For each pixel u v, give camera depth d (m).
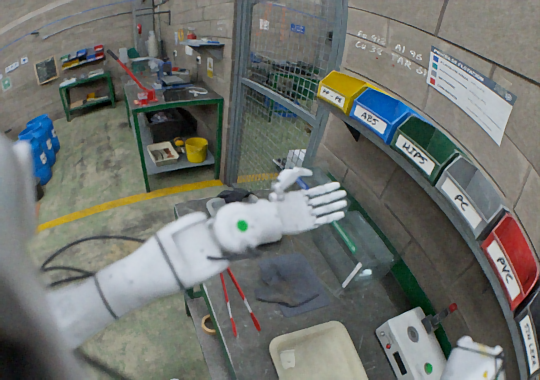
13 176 0.106
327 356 0.636
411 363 0.540
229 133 1.800
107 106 3.678
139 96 1.446
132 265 0.350
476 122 0.170
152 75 2.116
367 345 0.653
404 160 0.418
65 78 2.827
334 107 0.543
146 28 2.315
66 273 1.811
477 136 0.207
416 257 0.657
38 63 2.204
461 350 0.251
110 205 2.159
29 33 1.141
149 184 2.296
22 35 1.157
